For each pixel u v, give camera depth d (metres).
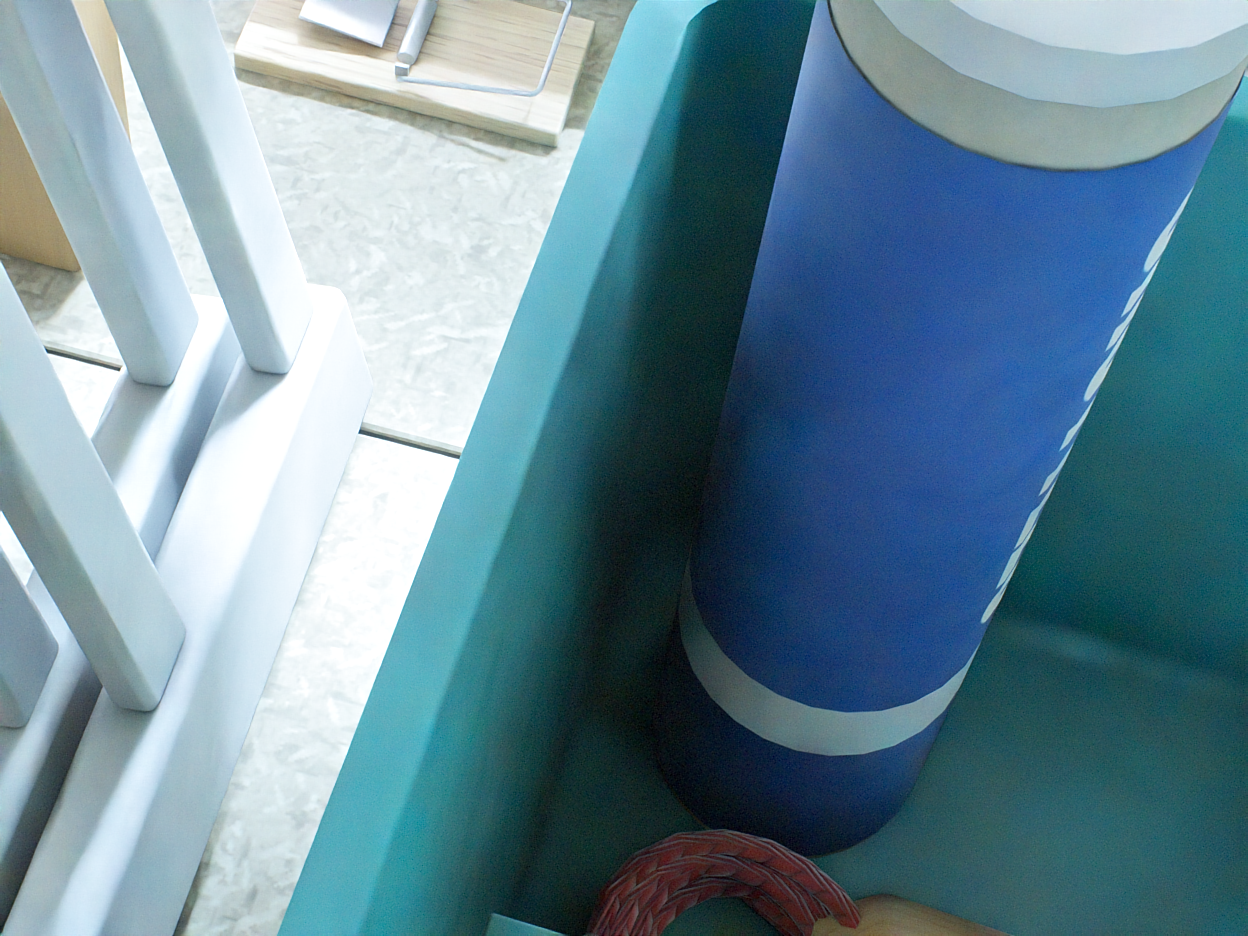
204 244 0.563
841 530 0.461
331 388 0.618
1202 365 0.534
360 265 0.682
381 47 0.716
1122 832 0.605
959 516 0.452
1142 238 0.389
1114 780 0.612
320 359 0.608
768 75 0.499
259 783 0.595
